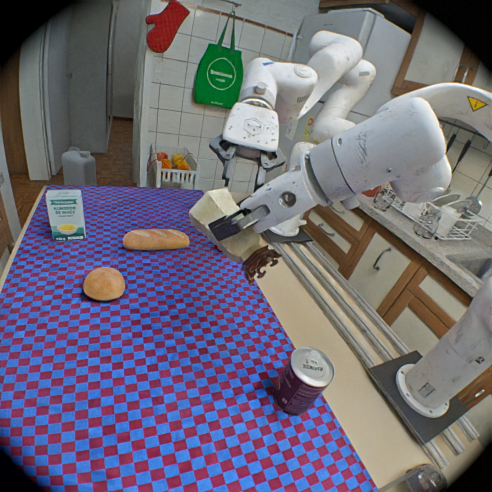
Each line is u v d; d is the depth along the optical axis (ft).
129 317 1.857
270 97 1.647
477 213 4.081
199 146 6.135
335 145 0.949
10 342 1.473
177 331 1.854
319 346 2.023
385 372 1.831
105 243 2.458
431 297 3.299
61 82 8.630
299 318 2.222
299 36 5.041
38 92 6.975
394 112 0.824
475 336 1.321
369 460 1.387
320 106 4.786
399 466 1.373
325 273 2.857
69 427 1.211
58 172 9.264
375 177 0.921
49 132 8.112
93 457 1.135
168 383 1.540
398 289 3.733
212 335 1.892
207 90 5.189
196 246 2.739
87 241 2.422
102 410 1.325
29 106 7.111
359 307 2.501
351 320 2.321
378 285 4.078
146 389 1.480
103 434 1.232
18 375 1.336
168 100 5.300
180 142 5.923
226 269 2.537
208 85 5.140
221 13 4.590
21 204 7.140
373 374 1.802
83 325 1.714
